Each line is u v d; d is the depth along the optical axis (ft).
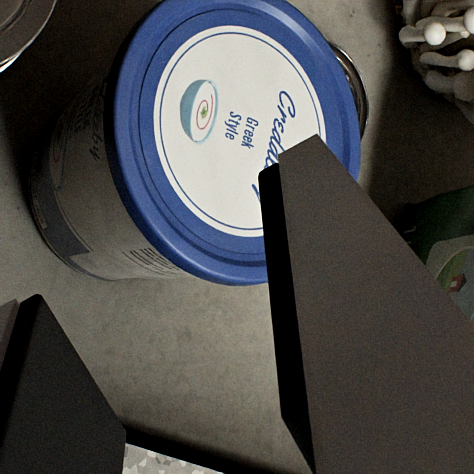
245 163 1.329
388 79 1.908
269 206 0.272
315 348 0.202
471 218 1.719
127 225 1.335
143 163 1.269
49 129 1.541
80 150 1.384
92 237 1.443
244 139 1.333
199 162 1.301
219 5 1.340
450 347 0.181
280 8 1.372
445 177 1.940
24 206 1.584
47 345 0.294
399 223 1.883
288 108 1.366
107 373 1.612
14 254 1.569
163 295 1.667
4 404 0.259
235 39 1.343
